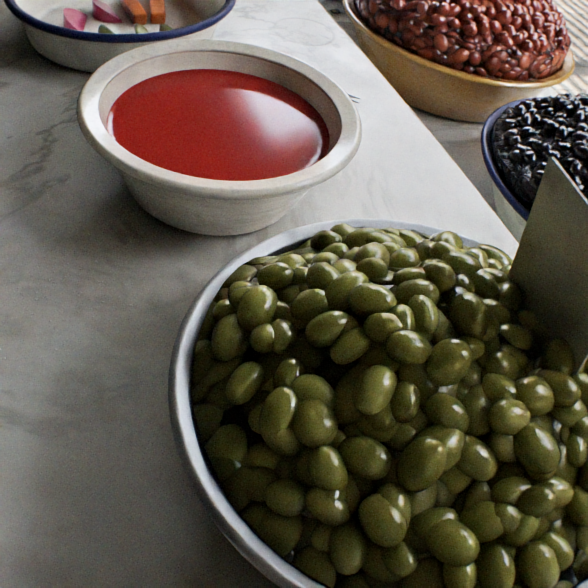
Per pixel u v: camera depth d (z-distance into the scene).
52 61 0.685
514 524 0.284
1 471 0.381
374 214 0.584
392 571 0.283
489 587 0.278
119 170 0.500
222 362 0.344
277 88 0.590
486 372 0.312
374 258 0.345
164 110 0.544
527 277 0.356
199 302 0.377
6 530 0.357
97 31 0.734
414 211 0.595
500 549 0.283
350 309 0.330
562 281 0.323
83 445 0.401
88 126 0.481
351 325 0.317
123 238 0.523
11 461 0.386
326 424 0.301
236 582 0.359
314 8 0.855
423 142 0.673
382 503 0.286
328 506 0.290
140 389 0.434
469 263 0.360
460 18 0.832
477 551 0.277
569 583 0.290
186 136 0.524
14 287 0.475
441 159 0.657
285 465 0.308
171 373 0.345
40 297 0.472
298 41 0.783
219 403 0.333
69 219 0.529
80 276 0.491
